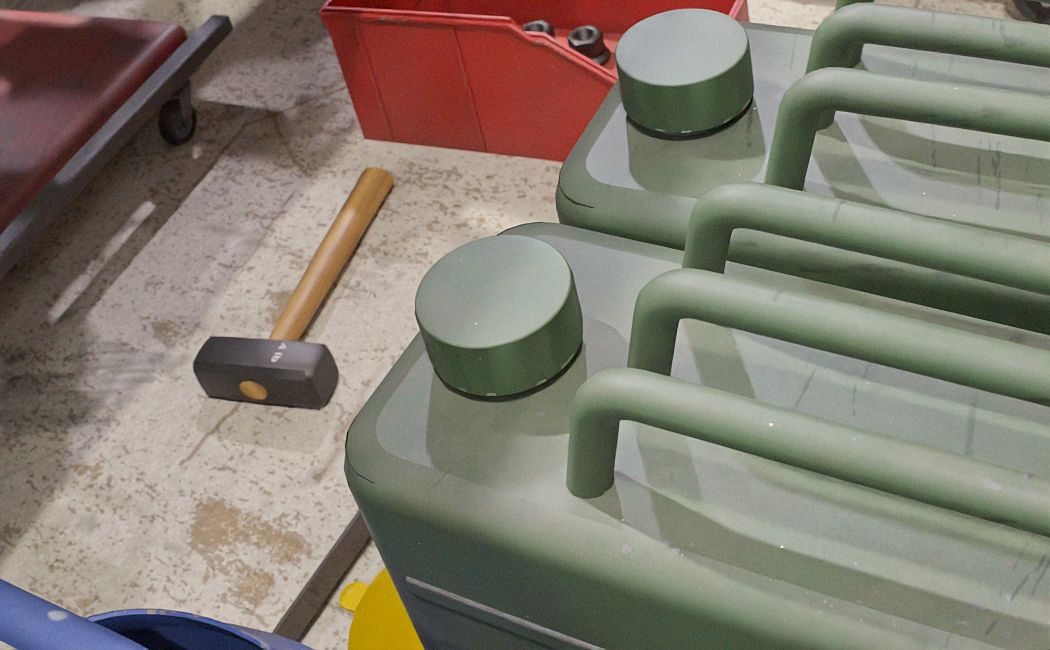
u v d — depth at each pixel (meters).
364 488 0.543
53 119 1.349
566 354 0.545
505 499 0.514
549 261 0.550
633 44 0.647
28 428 1.187
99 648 0.535
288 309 1.184
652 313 0.492
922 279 0.565
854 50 0.650
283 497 1.072
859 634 0.446
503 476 0.521
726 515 0.488
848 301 0.550
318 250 1.234
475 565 0.535
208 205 1.366
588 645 0.534
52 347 1.259
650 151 0.642
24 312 1.306
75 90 1.380
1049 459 0.475
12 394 1.224
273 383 1.118
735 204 0.508
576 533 0.498
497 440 0.534
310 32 1.565
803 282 0.566
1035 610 0.434
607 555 0.490
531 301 0.536
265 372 1.116
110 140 1.310
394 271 1.237
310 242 1.290
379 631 0.904
